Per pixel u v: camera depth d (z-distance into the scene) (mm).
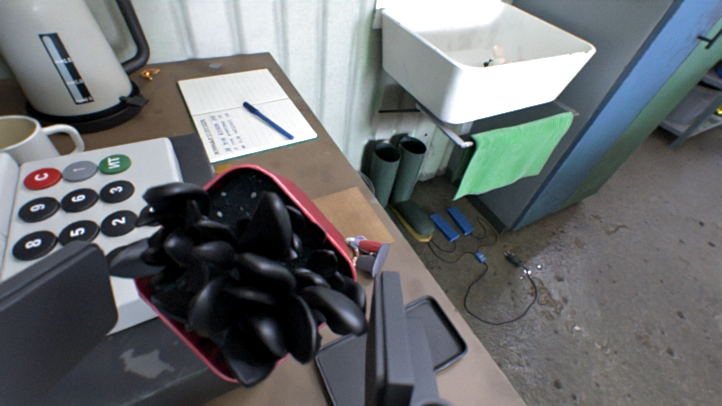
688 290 1440
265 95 719
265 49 876
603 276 1438
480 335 1193
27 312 77
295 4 834
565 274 1421
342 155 625
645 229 1669
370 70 1084
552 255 1486
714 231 1719
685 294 1423
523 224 1461
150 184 344
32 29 477
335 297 79
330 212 520
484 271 1384
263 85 746
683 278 1482
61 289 86
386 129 1318
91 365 266
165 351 279
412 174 1365
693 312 1365
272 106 693
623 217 1713
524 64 779
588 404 1076
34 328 79
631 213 1741
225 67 800
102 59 558
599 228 1637
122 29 714
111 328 105
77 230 292
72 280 89
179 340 286
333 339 392
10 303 73
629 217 1718
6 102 617
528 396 1072
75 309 91
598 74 992
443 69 770
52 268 85
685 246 1620
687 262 1550
